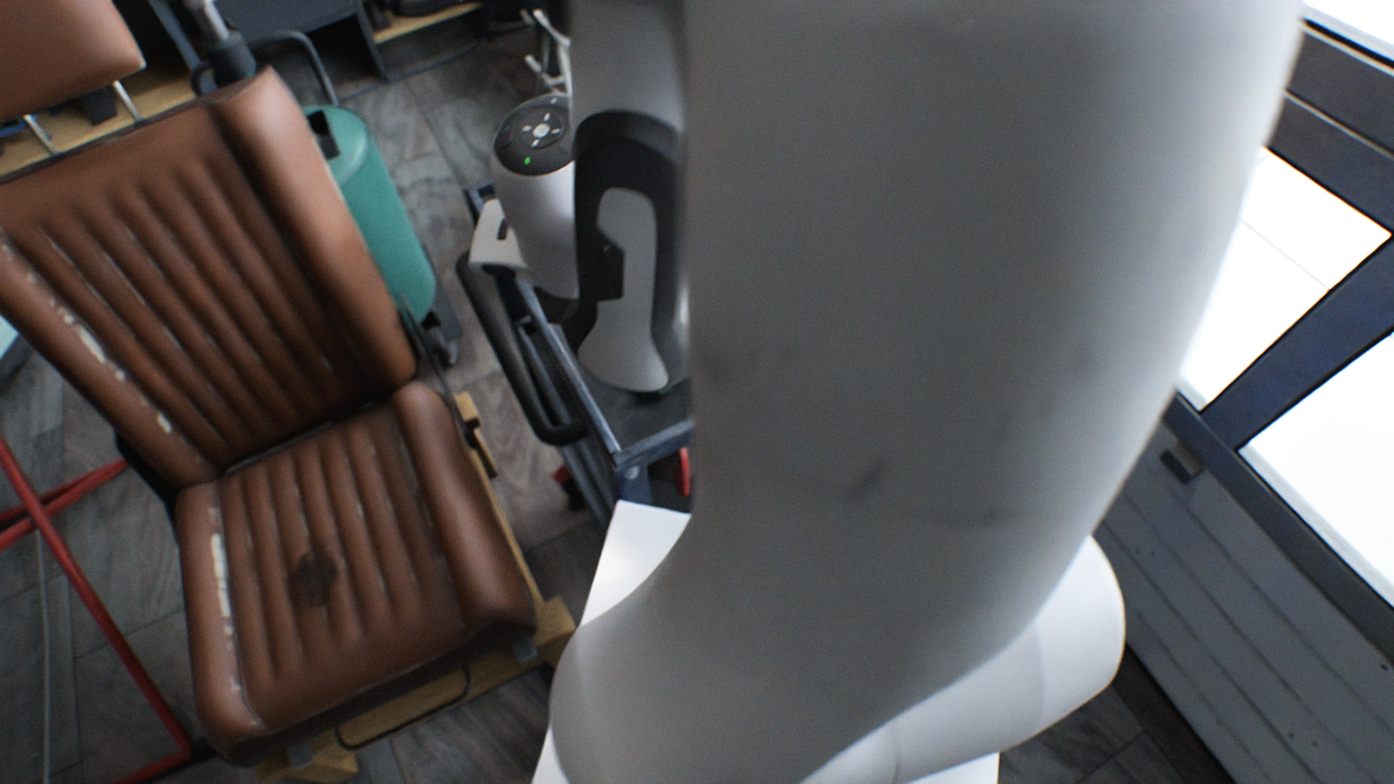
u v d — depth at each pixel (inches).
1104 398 4.19
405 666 39.89
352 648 39.42
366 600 41.16
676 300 15.93
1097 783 50.14
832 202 3.80
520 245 22.19
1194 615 46.36
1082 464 4.63
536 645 48.18
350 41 111.04
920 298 3.85
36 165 33.38
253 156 35.36
